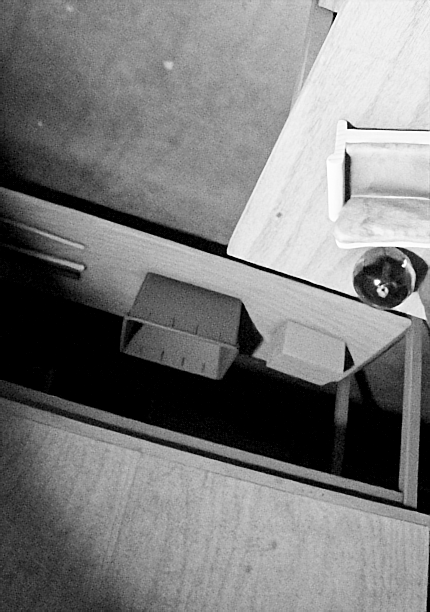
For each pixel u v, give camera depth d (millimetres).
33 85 1607
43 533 1295
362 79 494
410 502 1606
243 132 1605
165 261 1915
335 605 1381
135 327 2167
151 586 1299
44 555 1272
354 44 466
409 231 525
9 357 3445
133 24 1368
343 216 548
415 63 468
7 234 1978
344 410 2356
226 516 1426
